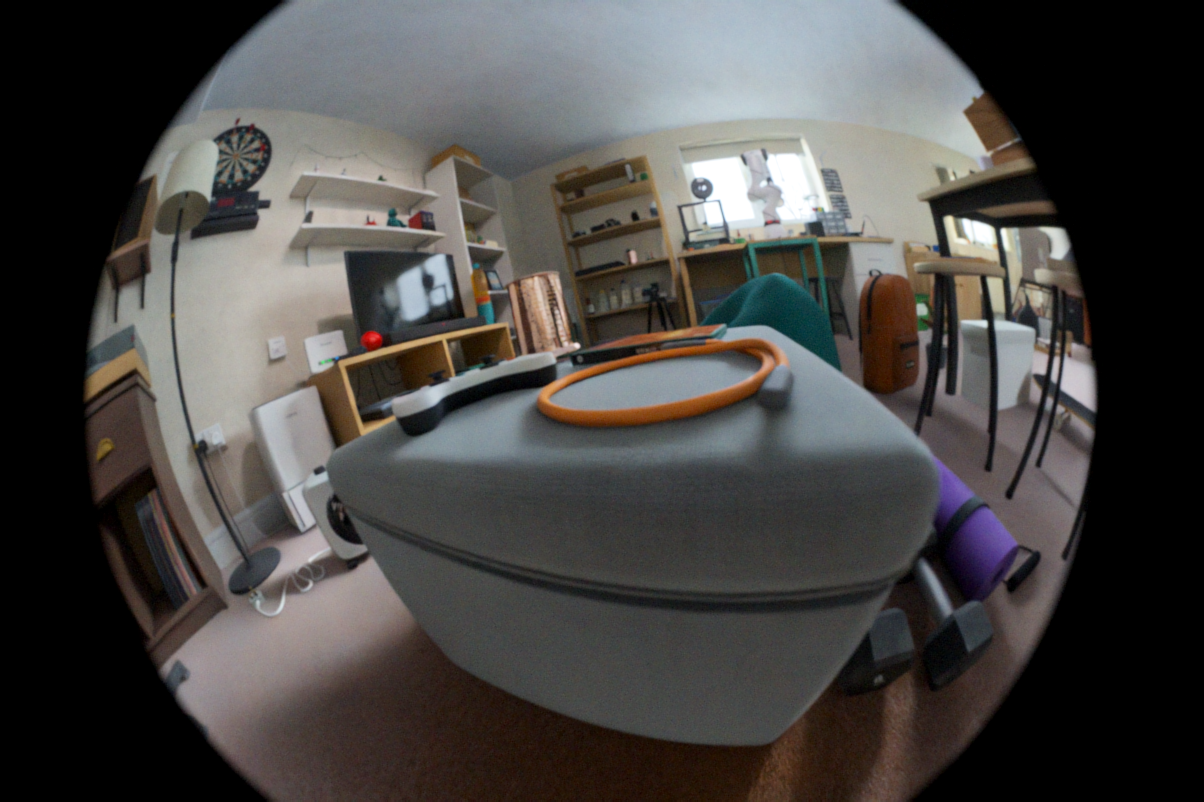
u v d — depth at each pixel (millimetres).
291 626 343
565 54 1035
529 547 128
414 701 258
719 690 125
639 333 2897
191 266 373
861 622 79
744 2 441
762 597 96
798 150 1804
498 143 1950
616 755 190
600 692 175
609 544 109
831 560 76
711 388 166
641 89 1485
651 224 2359
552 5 595
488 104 1393
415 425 206
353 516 243
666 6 610
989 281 1109
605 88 1452
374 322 1116
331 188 944
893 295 693
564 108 1651
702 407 132
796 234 1962
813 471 83
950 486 244
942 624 117
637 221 2261
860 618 79
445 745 197
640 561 106
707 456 105
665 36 883
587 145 2309
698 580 100
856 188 1685
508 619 172
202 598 227
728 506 90
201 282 448
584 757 192
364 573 552
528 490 126
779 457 92
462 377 268
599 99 1588
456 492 142
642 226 2388
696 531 94
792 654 97
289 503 704
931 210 458
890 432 78
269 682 179
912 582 235
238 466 663
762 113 1680
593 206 2556
